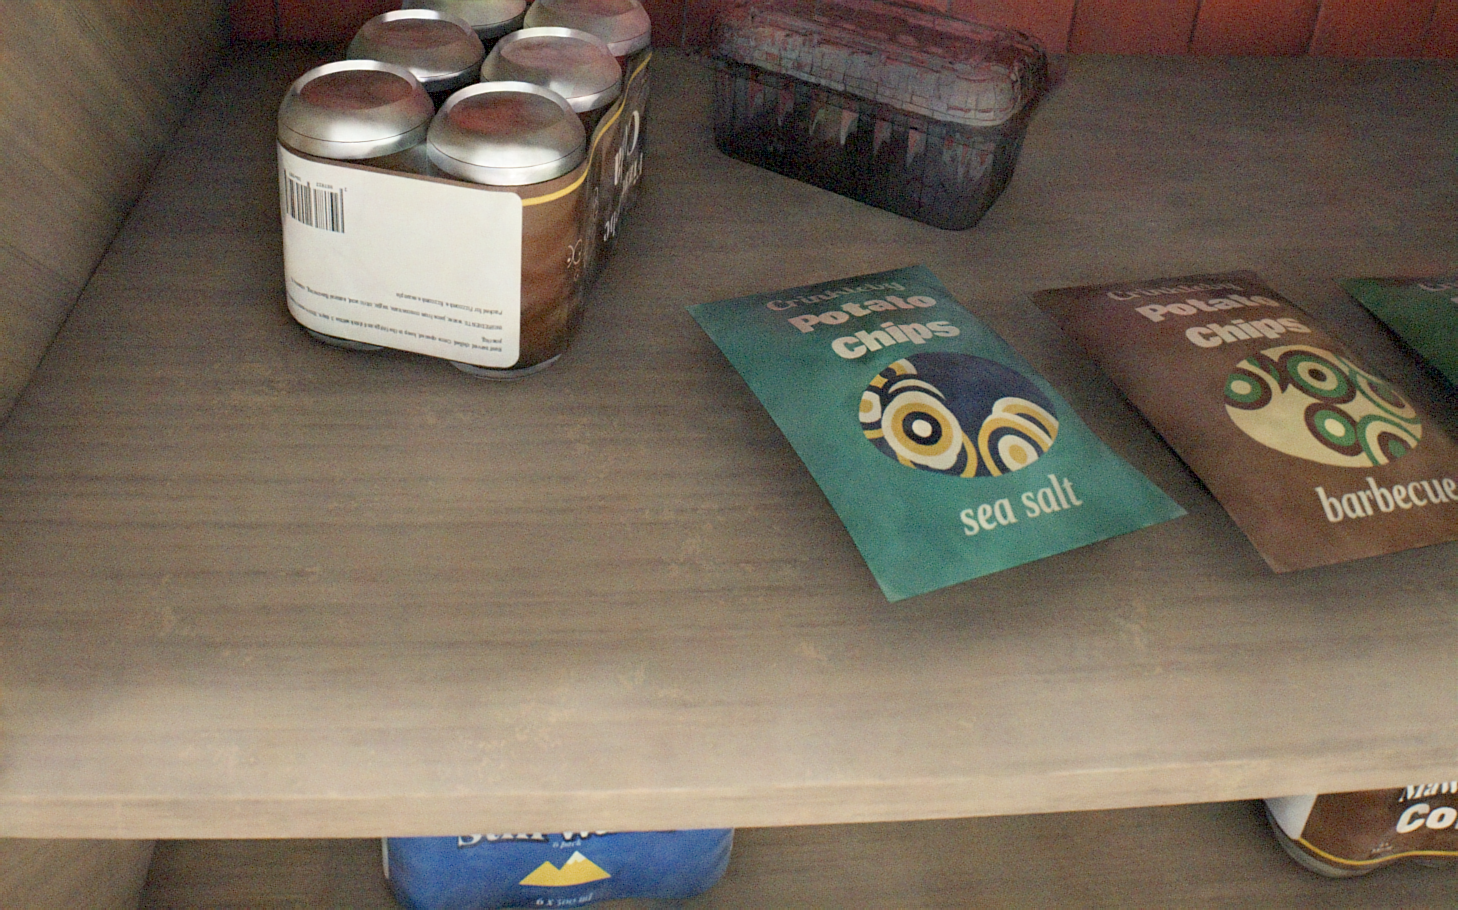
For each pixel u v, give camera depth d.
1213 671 0.381
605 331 0.543
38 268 0.501
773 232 0.630
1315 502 0.416
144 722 0.348
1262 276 0.608
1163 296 0.524
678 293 0.574
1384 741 0.357
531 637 0.385
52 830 0.329
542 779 0.338
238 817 0.331
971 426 0.433
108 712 0.350
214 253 0.586
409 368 0.511
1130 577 0.418
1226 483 0.429
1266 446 0.434
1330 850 0.657
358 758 0.341
